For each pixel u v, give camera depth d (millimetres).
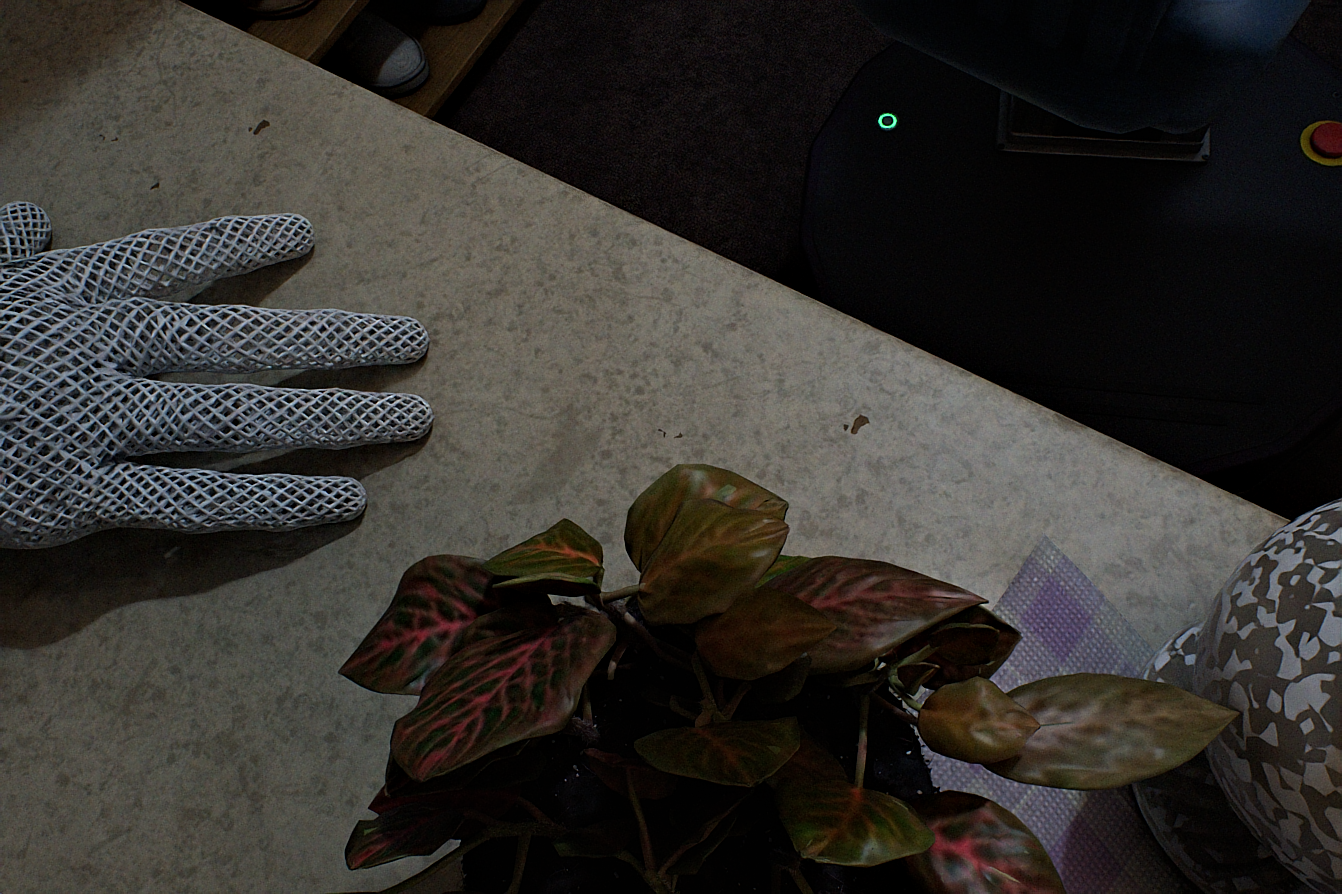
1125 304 966
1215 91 88
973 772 271
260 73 378
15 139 378
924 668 166
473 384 326
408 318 324
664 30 1461
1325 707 183
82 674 306
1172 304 962
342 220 352
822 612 179
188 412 288
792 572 190
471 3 1381
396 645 195
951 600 177
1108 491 294
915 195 1029
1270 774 192
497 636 187
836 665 174
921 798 173
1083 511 292
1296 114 1016
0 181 373
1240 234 979
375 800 196
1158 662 271
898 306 989
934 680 190
